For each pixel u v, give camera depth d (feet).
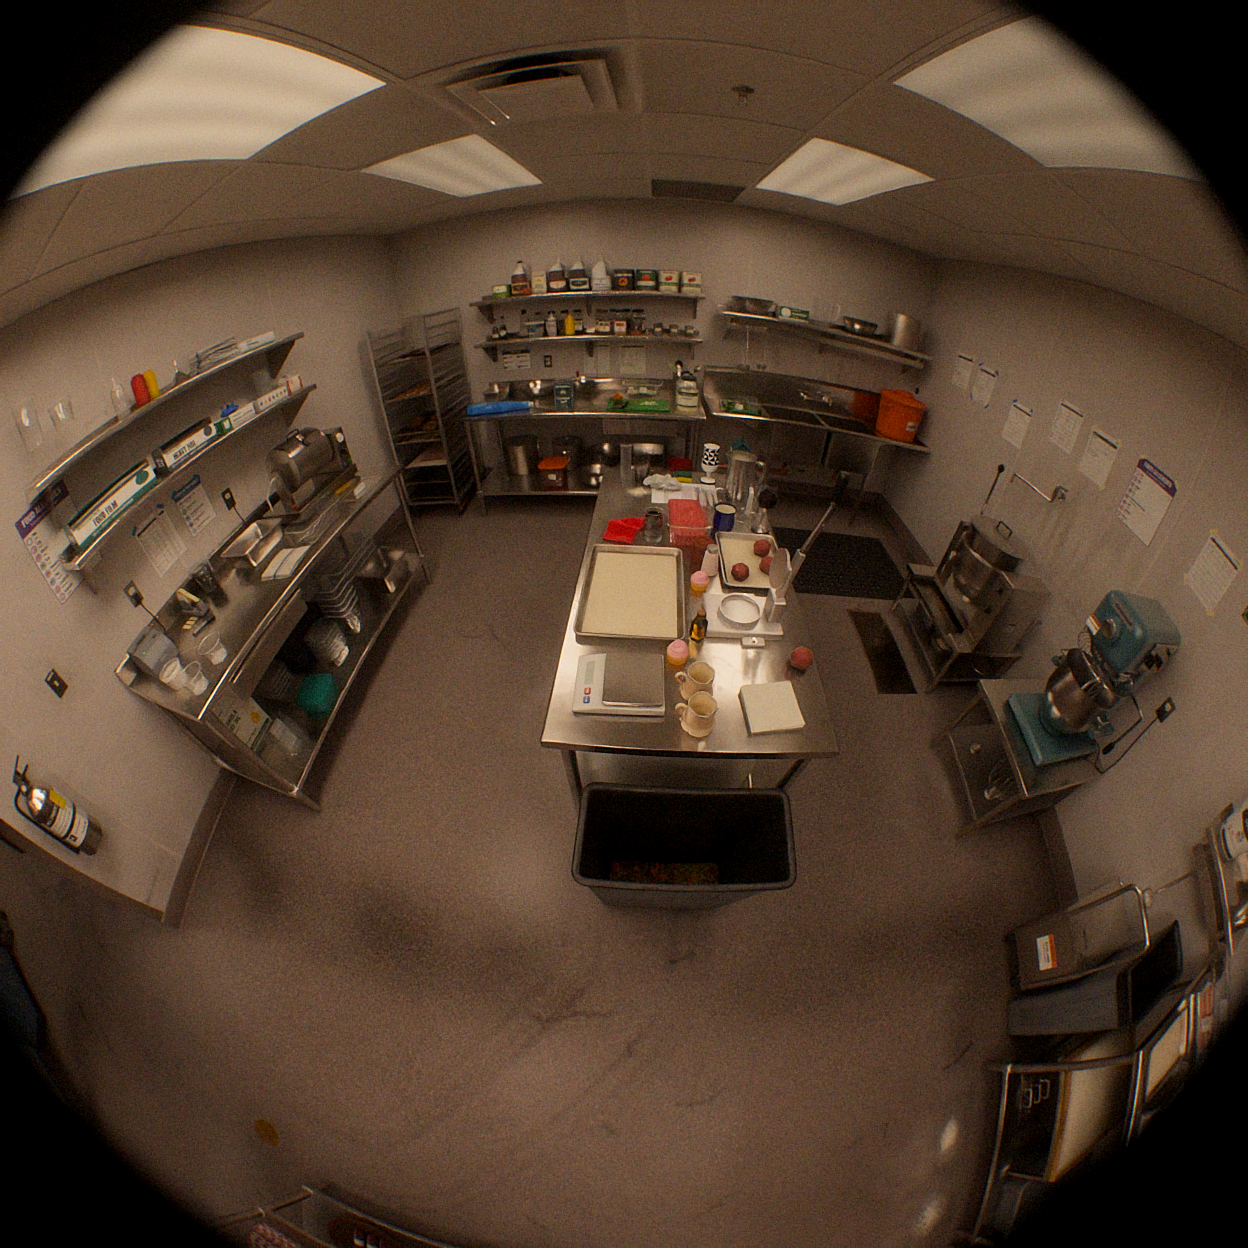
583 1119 2.495
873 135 1.870
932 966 3.419
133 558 3.418
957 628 6.544
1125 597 2.474
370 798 5.616
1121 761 3.013
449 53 0.942
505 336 9.506
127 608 3.365
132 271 1.672
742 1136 2.165
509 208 7.162
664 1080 2.911
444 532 10.960
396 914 4.368
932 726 6.350
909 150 1.869
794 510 11.725
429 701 7.020
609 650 3.927
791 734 3.234
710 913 4.557
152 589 3.845
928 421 8.890
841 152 2.594
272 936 3.677
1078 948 1.863
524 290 8.300
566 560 9.896
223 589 4.756
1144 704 2.741
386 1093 2.384
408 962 3.894
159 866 3.230
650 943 4.302
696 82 1.671
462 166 3.749
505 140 3.050
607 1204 1.434
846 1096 2.319
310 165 2.067
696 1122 2.412
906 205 3.662
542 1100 2.678
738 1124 2.318
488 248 8.019
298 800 5.408
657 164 4.387
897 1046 2.681
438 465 10.270
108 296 1.503
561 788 5.935
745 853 3.994
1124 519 3.204
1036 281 3.590
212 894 3.823
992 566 5.399
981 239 3.546
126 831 2.790
